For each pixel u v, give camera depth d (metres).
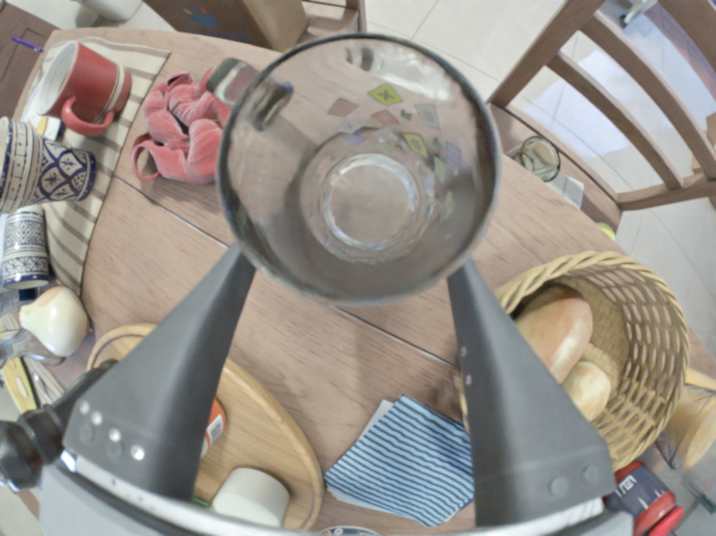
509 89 0.414
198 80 0.215
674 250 0.893
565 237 0.214
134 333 0.207
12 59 0.353
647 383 0.187
